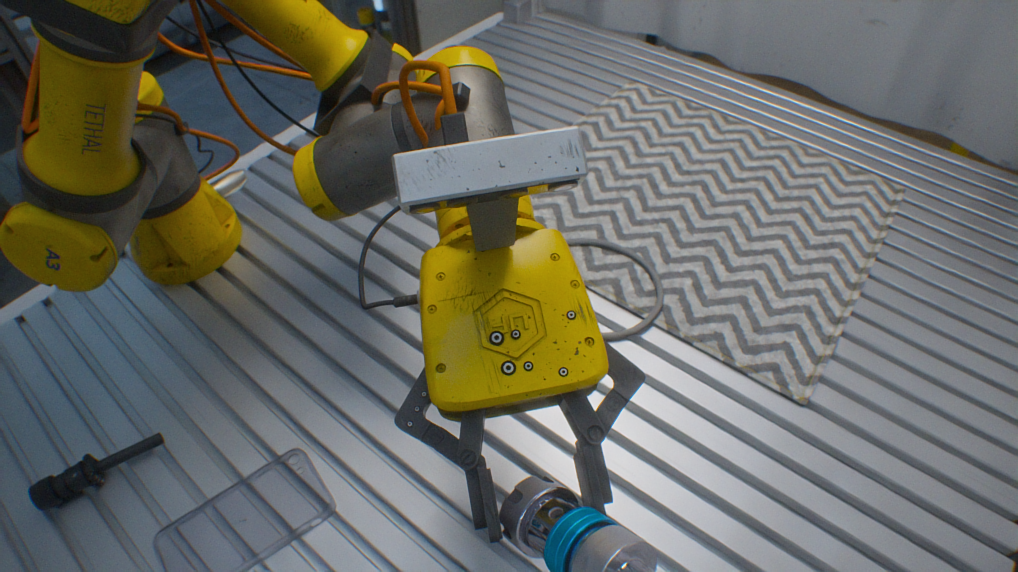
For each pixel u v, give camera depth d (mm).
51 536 439
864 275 591
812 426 483
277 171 757
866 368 519
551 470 471
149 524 446
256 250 658
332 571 432
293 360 553
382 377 537
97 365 570
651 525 436
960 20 673
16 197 2263
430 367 321
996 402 486
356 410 515
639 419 498
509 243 336
